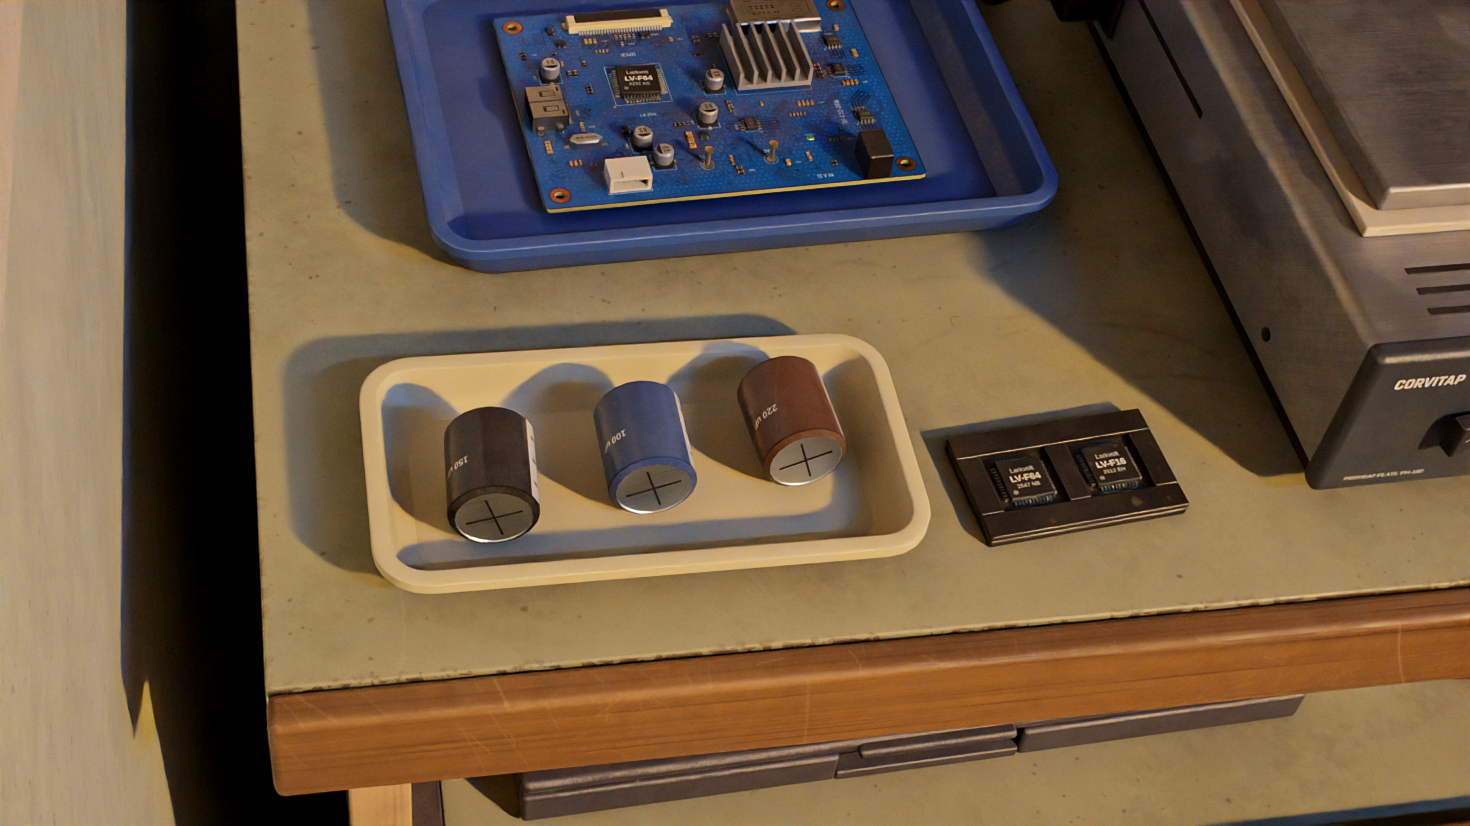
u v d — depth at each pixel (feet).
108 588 1.764
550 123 2.154
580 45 2.259
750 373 1.893
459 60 2.242
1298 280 1.932
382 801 1.940
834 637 1.807
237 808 3.689
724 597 1.821
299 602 1.766
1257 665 1.901
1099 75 2.363
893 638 1.822
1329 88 1.977
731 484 1.897
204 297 3.752
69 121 1.708
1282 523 1.951
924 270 2.120
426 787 2.293
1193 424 2.022
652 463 1.797
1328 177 1.955
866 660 1.795
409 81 2.122
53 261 1.534
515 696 1.731
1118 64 2.290
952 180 2.206
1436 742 2.522
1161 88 2.187
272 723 1.690
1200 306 2.133
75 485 1.577
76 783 1.461
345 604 1.770
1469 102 1.986
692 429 1.935
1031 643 1.828
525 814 2.285
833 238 2.101
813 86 2.259
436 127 2.161
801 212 2.147
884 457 1.913
